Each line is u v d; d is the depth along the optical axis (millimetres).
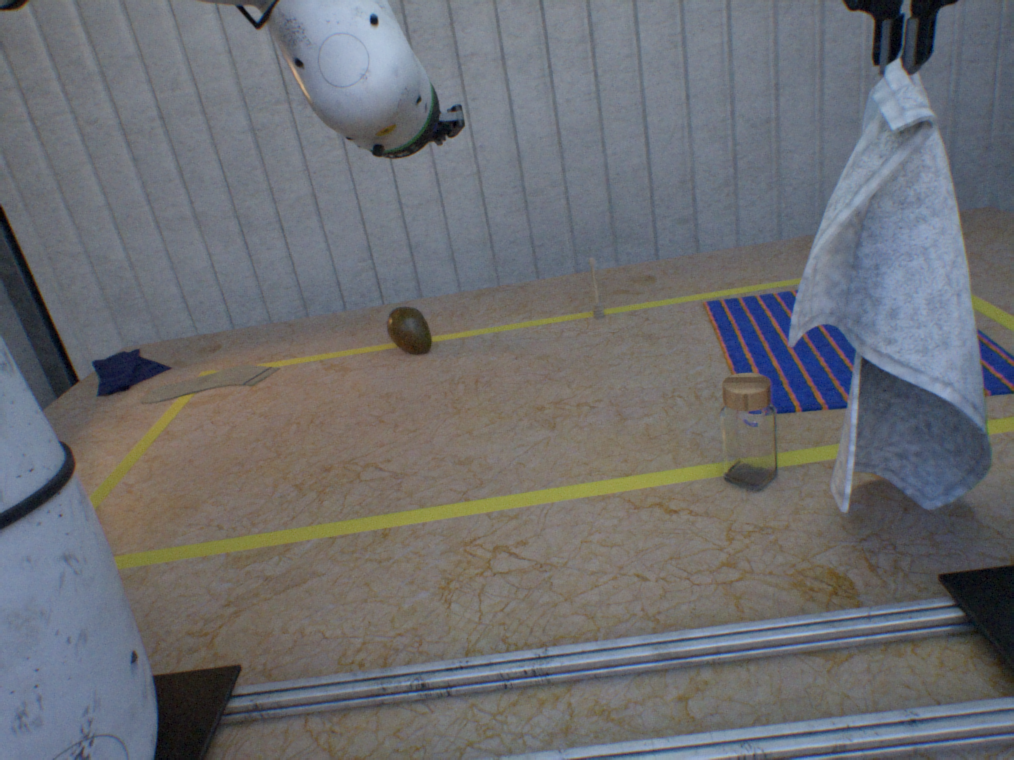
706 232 1709
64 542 312
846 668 559
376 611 708
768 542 702
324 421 1119
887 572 641
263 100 1601
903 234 547
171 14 1543
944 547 657
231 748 589
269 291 1778
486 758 519
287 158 1651
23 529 295
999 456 762
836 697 538
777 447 847
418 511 852
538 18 1539
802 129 1615
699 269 1468
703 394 992
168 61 1572
